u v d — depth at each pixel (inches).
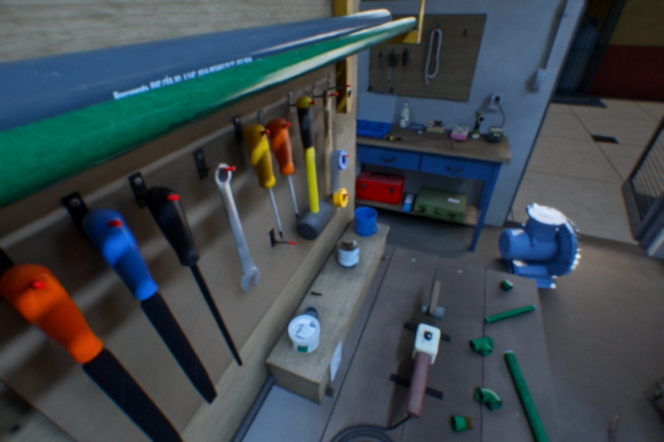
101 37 11.69
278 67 9.79
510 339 36.80
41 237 10.71
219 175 18.42
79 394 13.13
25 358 10.99
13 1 9.28
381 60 95.90
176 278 16.94
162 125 6.36
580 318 79.17
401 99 100.56
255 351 28.66
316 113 28.79
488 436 28.70
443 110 97.47
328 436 29.01
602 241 103.60
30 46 9.86
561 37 77.43
